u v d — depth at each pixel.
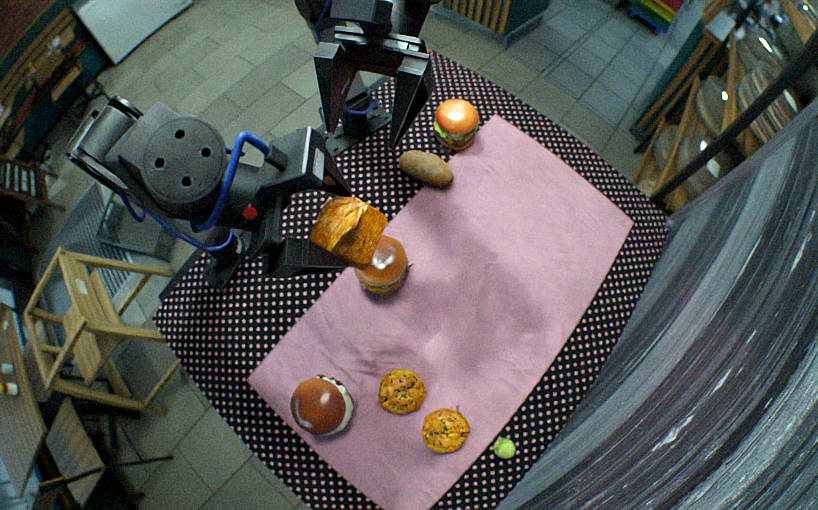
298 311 0.689
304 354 0.662
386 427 0.616
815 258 0.183
